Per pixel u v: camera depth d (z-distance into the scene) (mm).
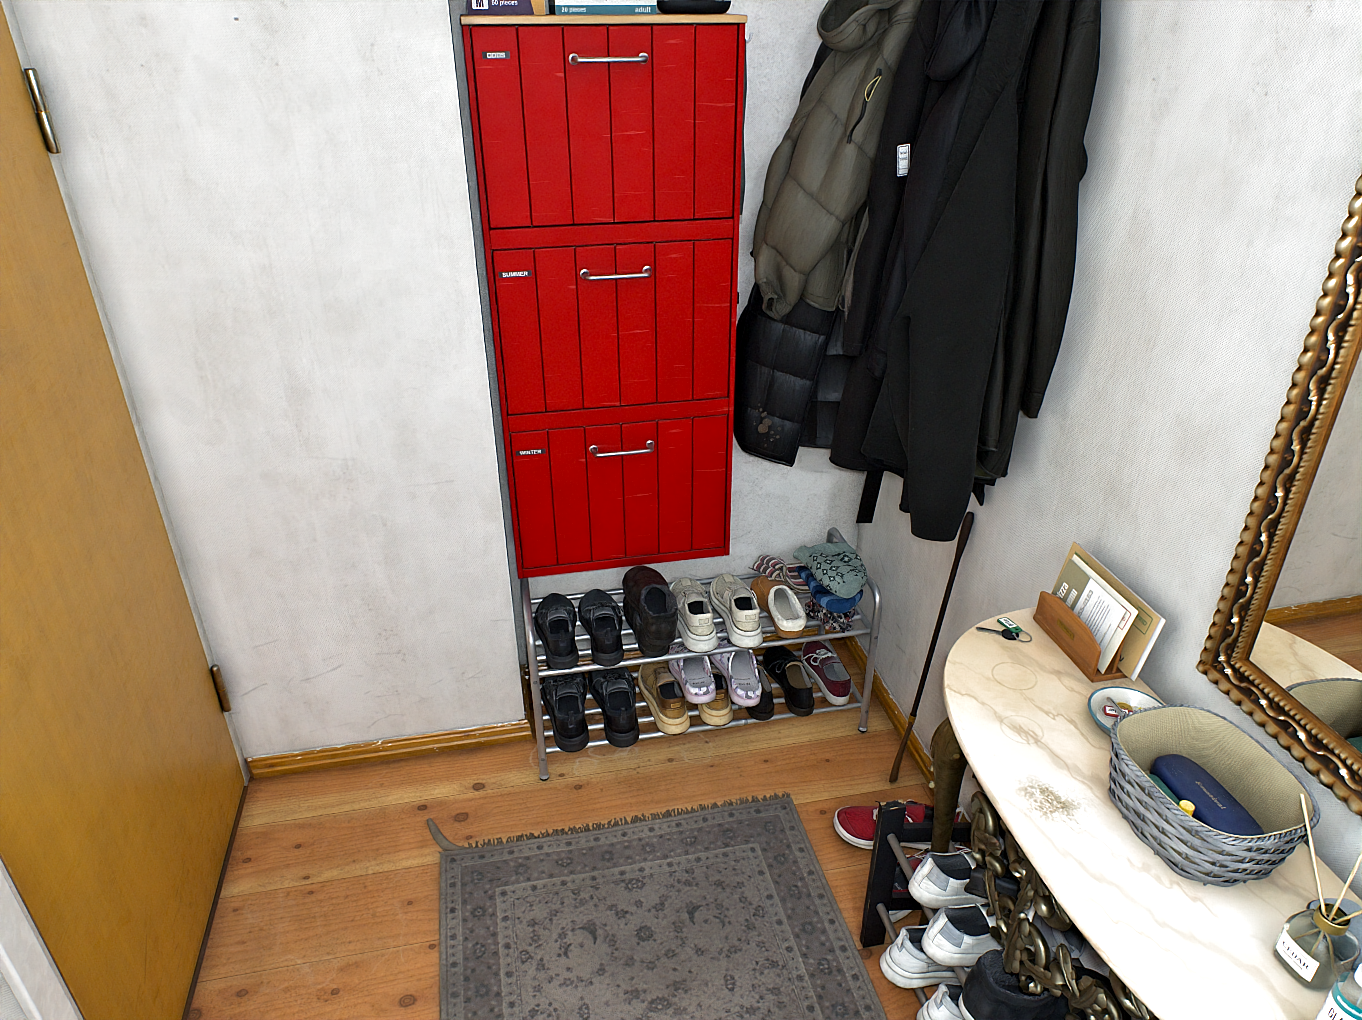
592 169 1785
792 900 1937
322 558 2016
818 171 1758
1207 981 982
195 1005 1741
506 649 2230
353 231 1713
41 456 1397
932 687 2181
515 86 1689
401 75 1608
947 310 1533
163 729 1753
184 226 1651
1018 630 1509
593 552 2197
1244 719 1236
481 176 1750
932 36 1591
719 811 2148
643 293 1923
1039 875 1121
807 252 1805
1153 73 1281
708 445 2124
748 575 2467
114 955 1465
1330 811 1116
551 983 1775
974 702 1367
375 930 1881
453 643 2191
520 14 1676
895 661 2384
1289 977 985
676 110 1765
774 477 2413
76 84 1519
